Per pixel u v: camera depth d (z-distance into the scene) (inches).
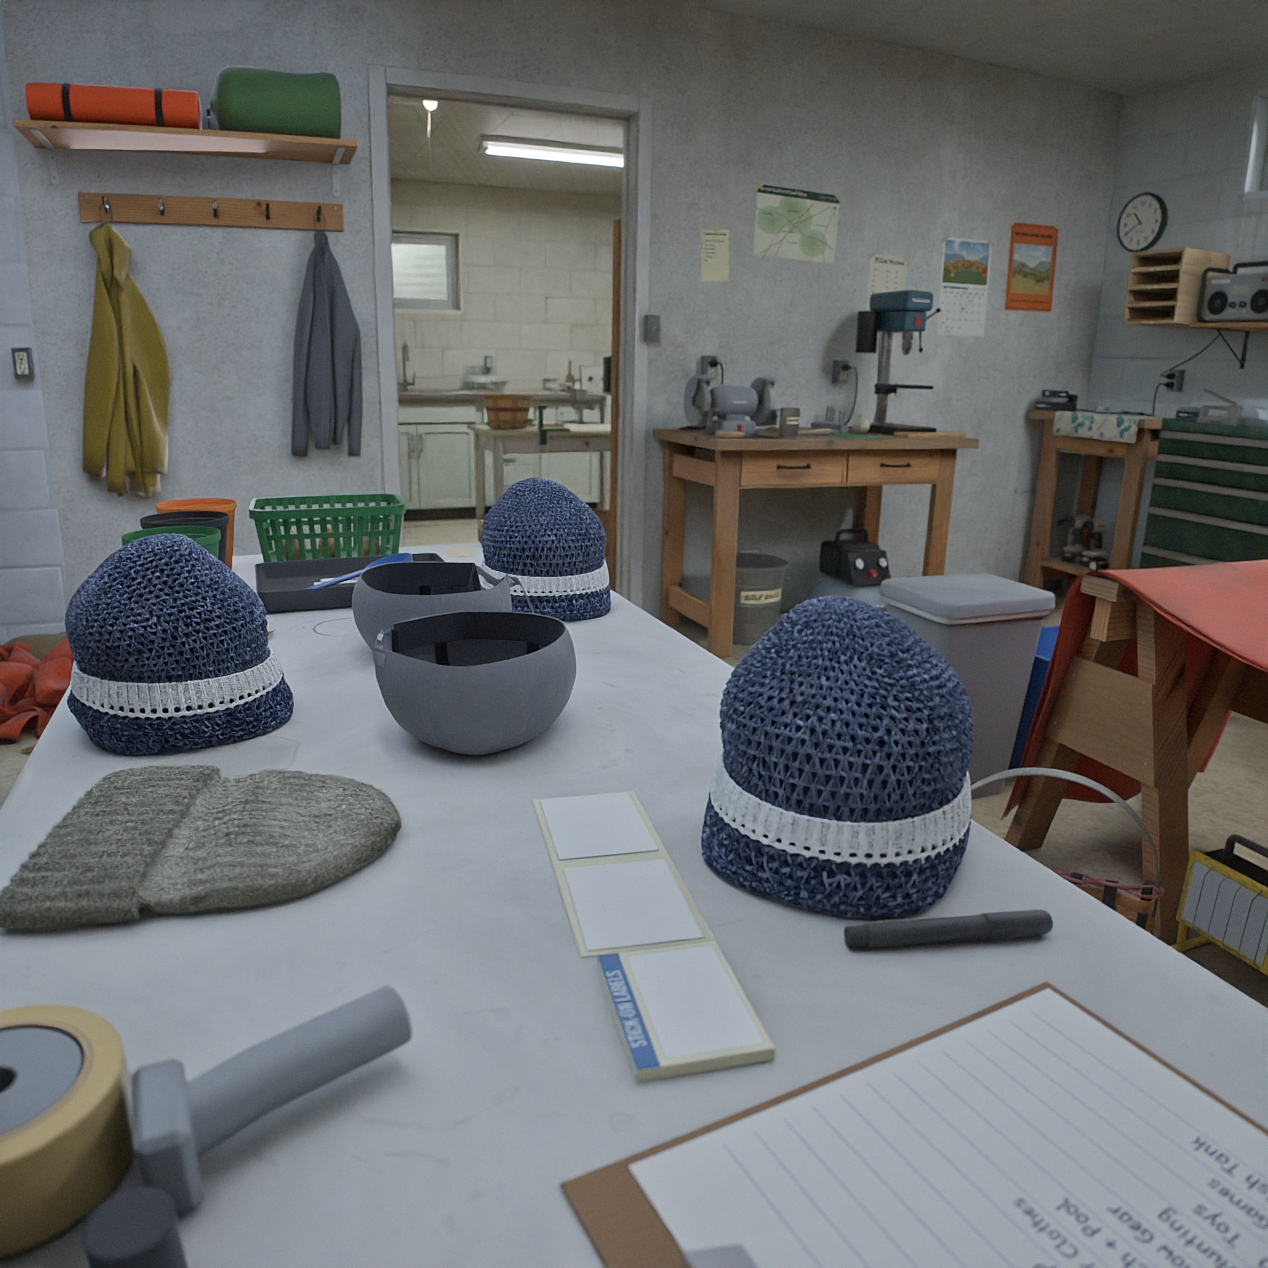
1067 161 167.51
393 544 64.88
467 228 265.04
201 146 113.20
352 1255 14.35
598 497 278.49
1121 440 158.24
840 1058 19.02
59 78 109.83
